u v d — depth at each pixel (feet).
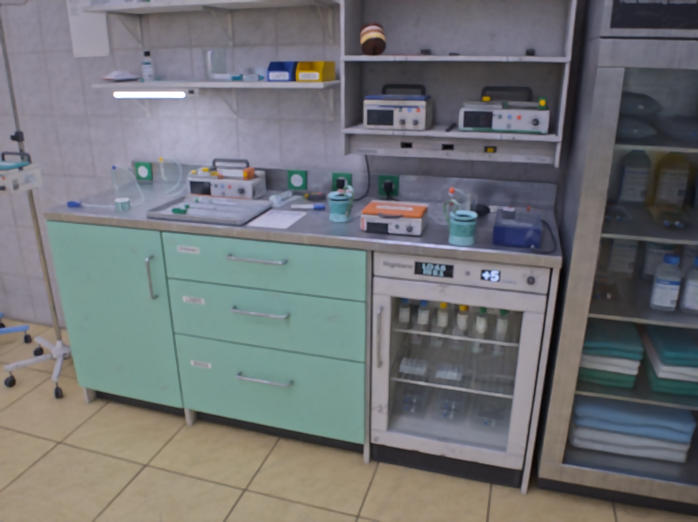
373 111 6.431
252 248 6.238
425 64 6.791
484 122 6.230
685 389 5.753
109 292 7.104
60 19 8.198
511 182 6.944
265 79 7.290
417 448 6.555
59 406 7.994
